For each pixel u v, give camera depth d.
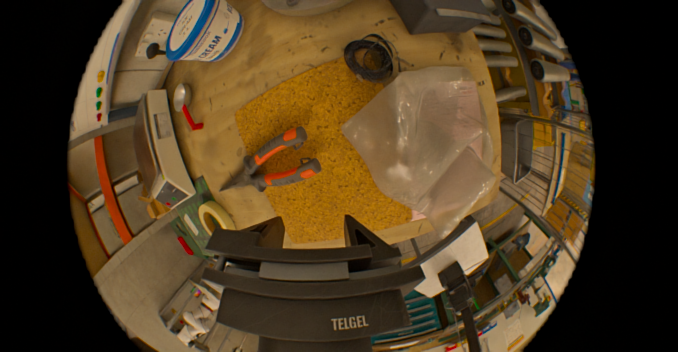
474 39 0.117
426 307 0.981
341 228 0.251
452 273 0.357
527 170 0.555
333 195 0.233
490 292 0.813
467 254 0.368
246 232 0.070
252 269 0.064
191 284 0.972
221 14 0.107
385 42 0.135
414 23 0.118
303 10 0.131
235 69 0.195
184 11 0.075
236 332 1.065
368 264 0.065
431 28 0.121
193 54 0.125
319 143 0.212
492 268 1.059
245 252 0.059
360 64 0.171
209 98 0.217
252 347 1.054
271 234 0.088
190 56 0.125
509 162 0.644
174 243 1.042
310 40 0.170
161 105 0.201
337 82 0.183
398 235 0.243
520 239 0.794
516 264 0.770
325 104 0.195
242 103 0.212
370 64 0.169
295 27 0.165
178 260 0.990
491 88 0.138
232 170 0.254
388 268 0.061
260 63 0.189
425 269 0.407
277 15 0.159
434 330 0.676
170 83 0.219
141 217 0.706
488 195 0.192
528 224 0.768
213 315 0.961
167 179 0.209
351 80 0.180
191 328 0.366
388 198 0.221
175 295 0.667
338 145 0.209
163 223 0.309
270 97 0.201
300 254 0.062
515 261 0.826
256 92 0.204
